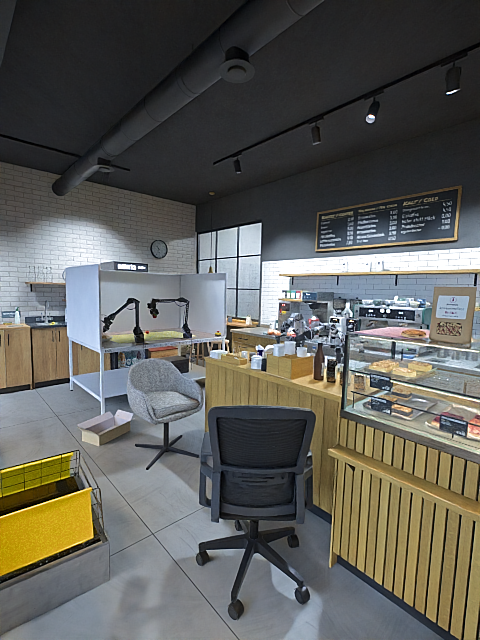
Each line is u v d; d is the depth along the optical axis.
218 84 2.798
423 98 2.928
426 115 3.206
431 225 3.567
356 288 4.273
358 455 1.617
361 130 3.533
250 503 1.609
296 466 1.585
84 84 2.842
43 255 5.145
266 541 1.835
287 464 1.605
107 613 1.532
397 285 3.881
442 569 1.407
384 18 2.084
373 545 1.619
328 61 2.486
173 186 5.640
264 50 2.388
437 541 1.399
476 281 3.294
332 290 4.542
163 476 2.655
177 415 2.839
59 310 5.371
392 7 2.003
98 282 3.642
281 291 5.239
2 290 4.836
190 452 2.984
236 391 2.751
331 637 1.450
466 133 3.310
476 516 1.204
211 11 2.063
